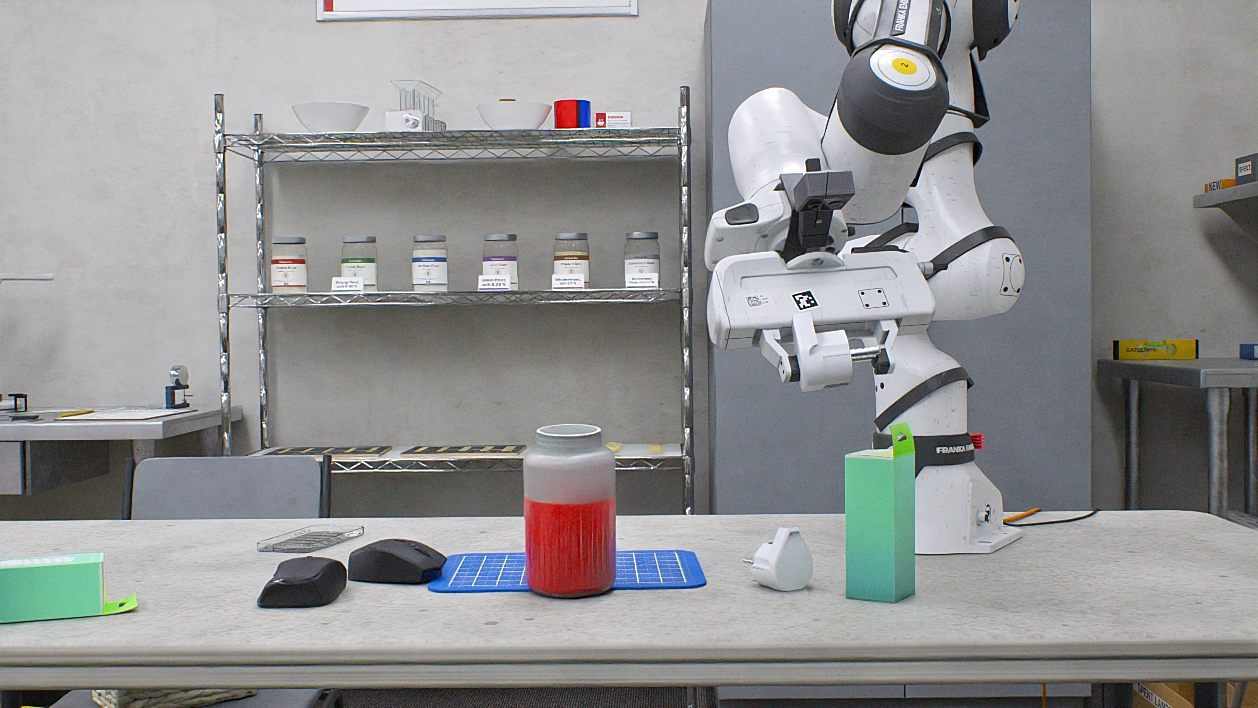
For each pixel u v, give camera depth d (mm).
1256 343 3668
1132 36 3646
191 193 3710
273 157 3702
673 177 3683
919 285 1188
